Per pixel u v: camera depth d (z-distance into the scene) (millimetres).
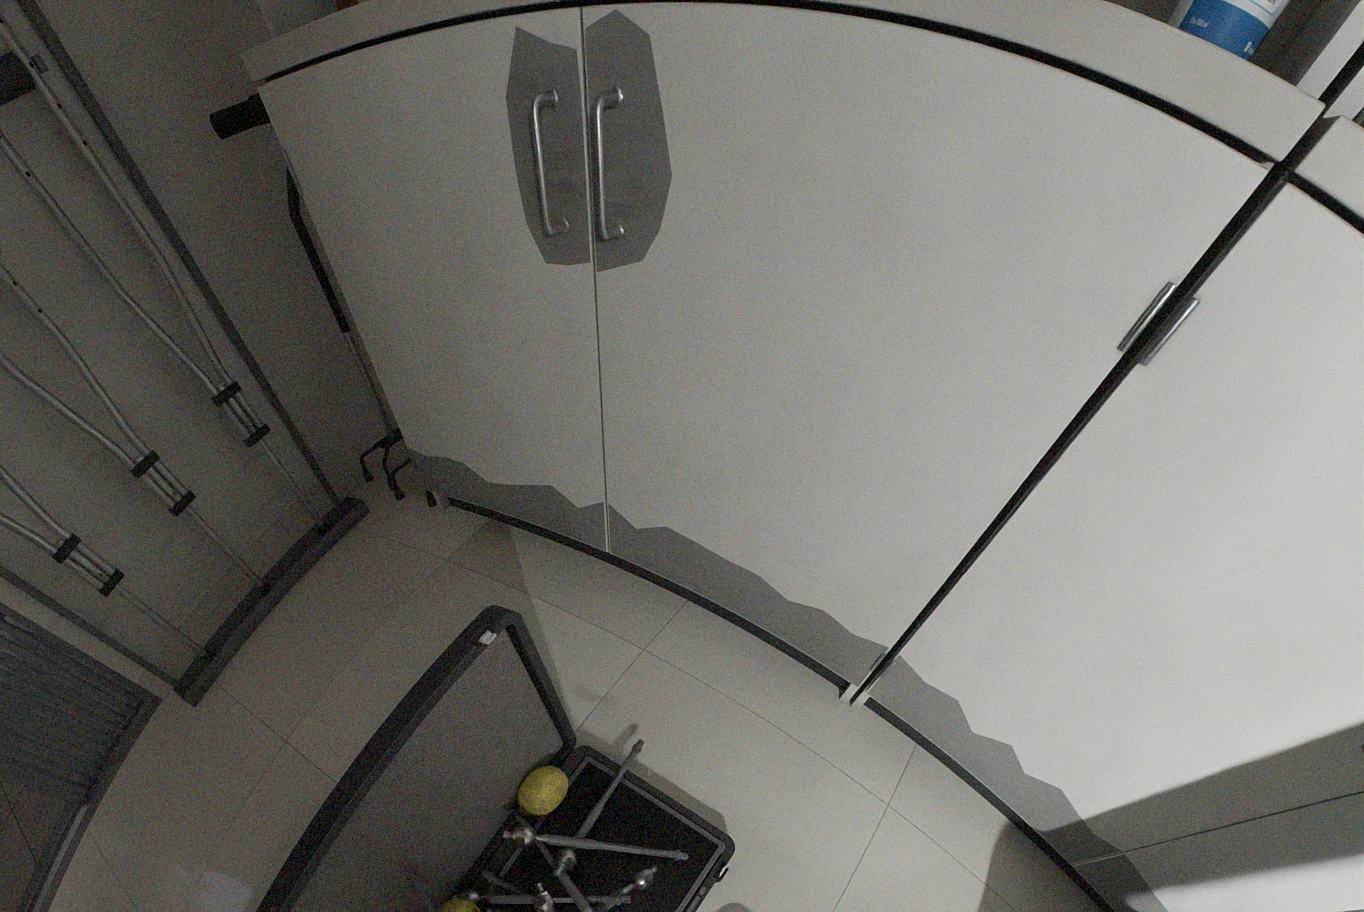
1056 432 240
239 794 844
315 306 538
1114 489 244
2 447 310
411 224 286
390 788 500
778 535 578
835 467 425
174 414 499
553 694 658
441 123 180
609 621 888
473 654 479
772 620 756
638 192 214
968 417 281
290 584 920
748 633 883
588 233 264
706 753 841
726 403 415
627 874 753
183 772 857
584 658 874
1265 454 140
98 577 534
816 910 797
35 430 333
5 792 875
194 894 811
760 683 864
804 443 417
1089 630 378
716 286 281
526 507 797
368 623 902
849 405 342
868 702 842
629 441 542
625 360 410
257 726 869
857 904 798
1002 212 130
